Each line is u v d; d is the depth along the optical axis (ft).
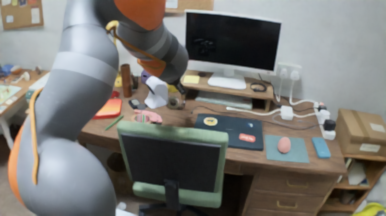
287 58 4.498
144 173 3.317
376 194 4.187
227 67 4.289
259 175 3.475
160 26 1.966
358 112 4.429
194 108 4.300
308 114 4.291
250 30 3.843
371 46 3.859
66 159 1.222
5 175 5.505
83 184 1.202
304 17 3.988
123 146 3.077
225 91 4.224
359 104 4.579
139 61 2.737
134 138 2.909
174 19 4.574
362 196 4.631
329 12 3.796
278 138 3.687
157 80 4.141
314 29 4.055
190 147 2.858
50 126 1.300
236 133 3.682
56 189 1.111
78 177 1.200
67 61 1.298
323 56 4.281
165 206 4.962
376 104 4.454
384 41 3.703
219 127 3.793
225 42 4.051
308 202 3.606
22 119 7.270
